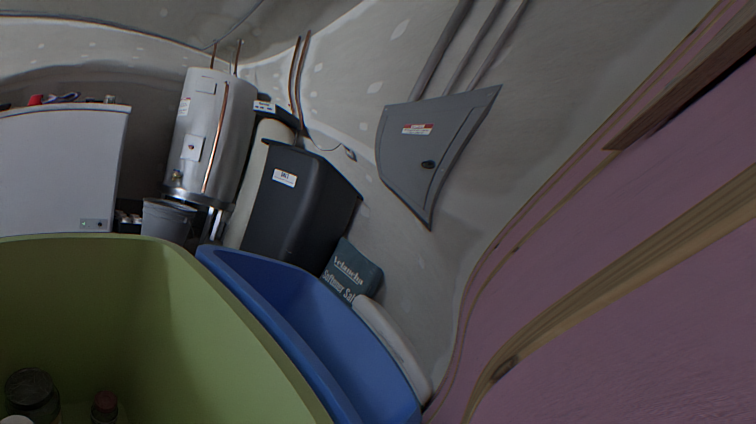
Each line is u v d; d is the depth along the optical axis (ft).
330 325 1.324
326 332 1.366
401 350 1.484
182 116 2.661
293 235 2.430
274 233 2.700
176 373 1.114
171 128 3.621
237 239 3.875
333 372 1.352
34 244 0.942
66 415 1.764
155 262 1.128
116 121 2.377
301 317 1.549
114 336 1.460
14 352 1.348
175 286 1.044
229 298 0.787
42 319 1.245
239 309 0.749
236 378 0.756
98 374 1.664
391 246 1.536
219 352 0.824
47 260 1.017
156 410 1.340
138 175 4.723
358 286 2.192
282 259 2.760
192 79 1.337
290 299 1.543
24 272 1.027
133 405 1.667
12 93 1.588
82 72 1.354
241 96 1.402
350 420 0.520
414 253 0.988
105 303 1.276
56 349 1.418
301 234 2.352
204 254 1.055
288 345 0.709
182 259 0.962
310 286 1.406
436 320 1.038
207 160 3.245
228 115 2.169
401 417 0.829
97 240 1.007
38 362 1.452
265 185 2.451
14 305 1.137
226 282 0.950
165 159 4.414
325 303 1.328
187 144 3.107
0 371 1.373
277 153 1.876
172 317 1.100
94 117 2.242
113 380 1.742
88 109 2.066
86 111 2.096
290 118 1.165
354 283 2.238
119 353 1.569
